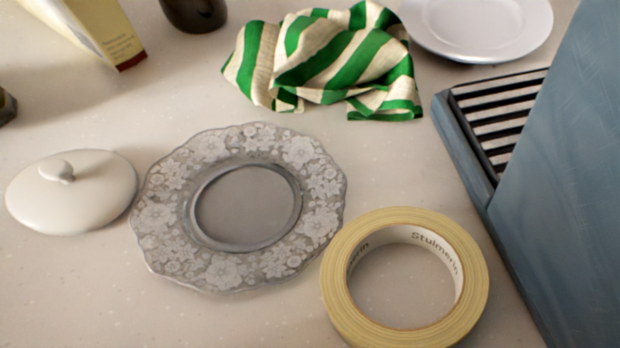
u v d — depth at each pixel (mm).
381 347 231
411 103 338
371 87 347
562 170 193
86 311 267
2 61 372
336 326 247
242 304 270
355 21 373
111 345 256
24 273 279
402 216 275
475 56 376
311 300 272
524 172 226
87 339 258
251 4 433
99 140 338
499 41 399
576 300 209
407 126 350
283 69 332
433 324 238
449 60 392
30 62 375
